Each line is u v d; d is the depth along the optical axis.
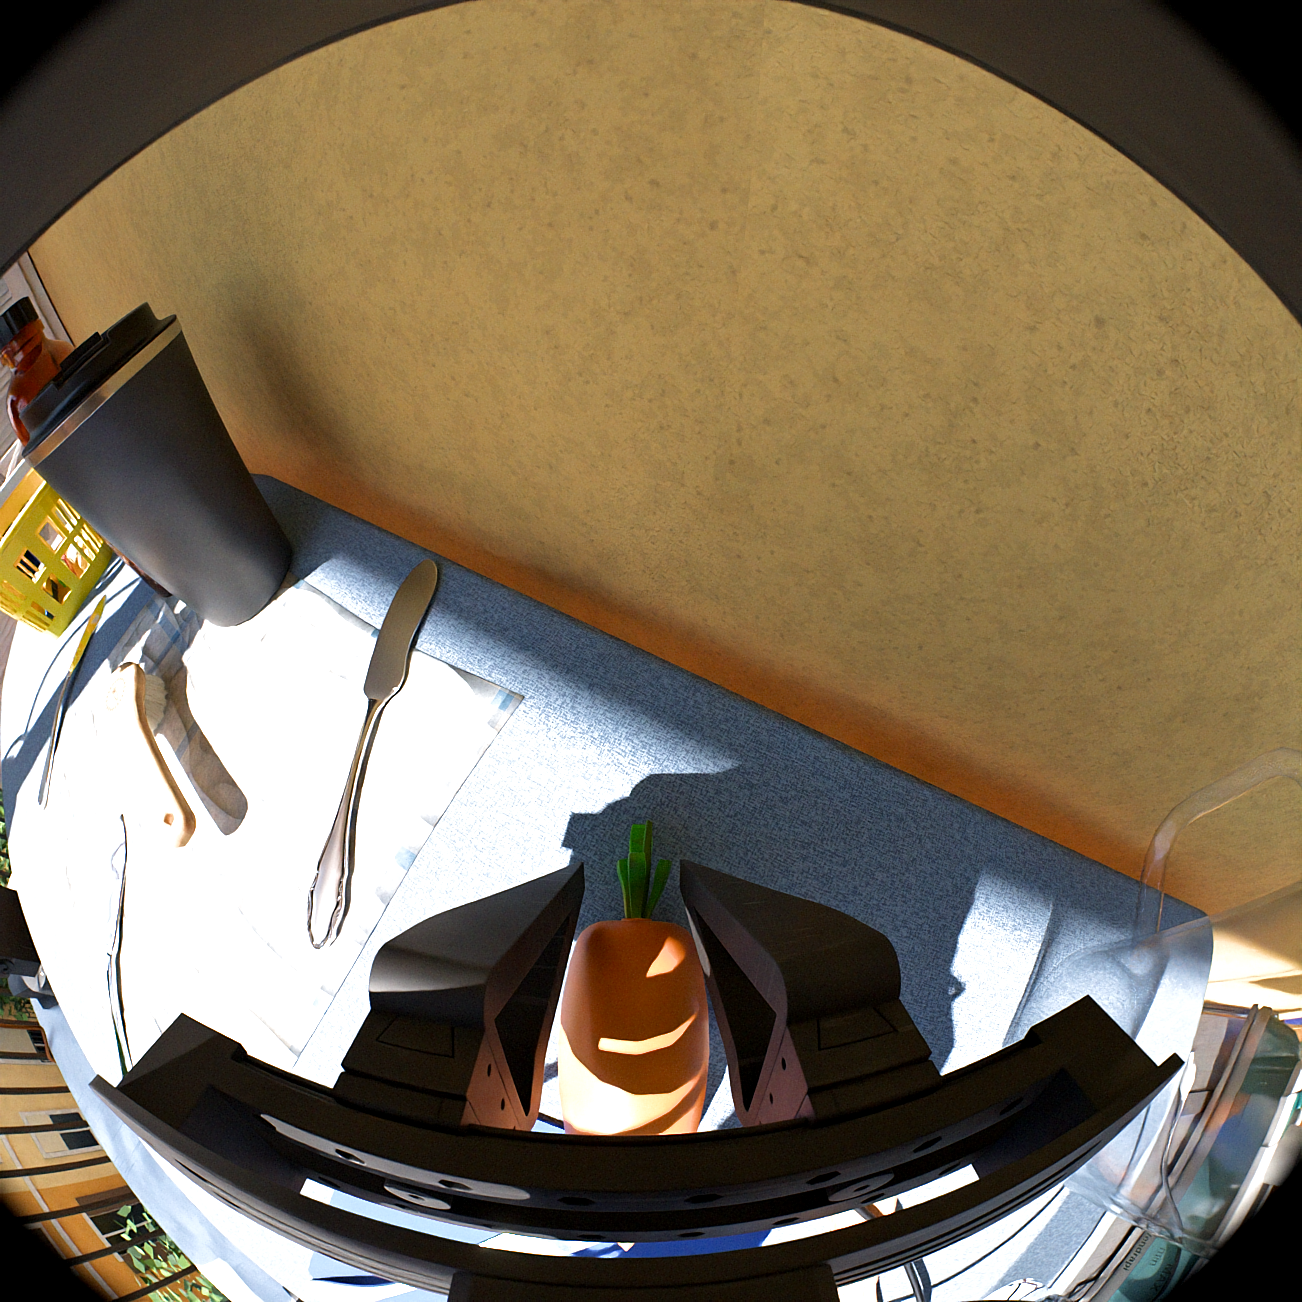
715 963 0.094
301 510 0.237
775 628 0.181
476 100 0.059
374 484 0.254
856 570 0.136
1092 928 0.116
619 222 0.082
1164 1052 0.067
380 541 0.220
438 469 0.207
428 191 0.086
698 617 0.202
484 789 0.159
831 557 0.137
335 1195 0.068
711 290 0.089
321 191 0.090
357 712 0.172
